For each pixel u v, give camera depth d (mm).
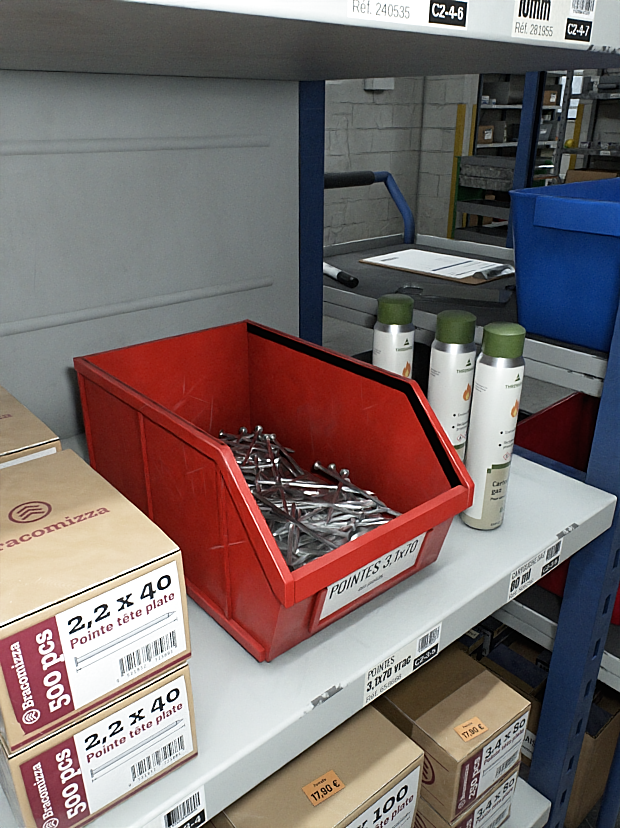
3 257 566
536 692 1150
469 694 621
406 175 6418
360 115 5832
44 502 308
